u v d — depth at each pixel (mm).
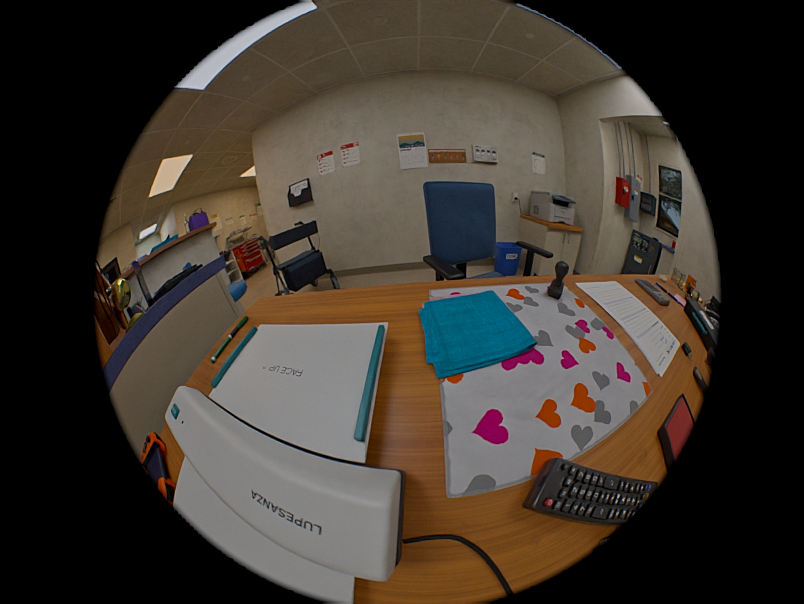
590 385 111
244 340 198
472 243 869
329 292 365
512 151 1357
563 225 1262
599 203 976
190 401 66
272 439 85
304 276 1513
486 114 1139
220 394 117
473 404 139
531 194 1530
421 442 116
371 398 132
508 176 1542
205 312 265
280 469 52
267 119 1015
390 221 1950
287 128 1197
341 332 213
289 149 1378
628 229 1029
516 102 943
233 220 2945
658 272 617
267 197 1703
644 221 785
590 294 241
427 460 102
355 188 1735
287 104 924
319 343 198
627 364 100
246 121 794
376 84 979
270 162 1431
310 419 115
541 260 1523
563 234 1325
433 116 1236
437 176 1641
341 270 2312
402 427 130
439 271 579
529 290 285
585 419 85
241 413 106
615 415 66
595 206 1052
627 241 1124
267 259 4198
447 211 759
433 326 228
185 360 175
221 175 1654
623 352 117
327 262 2254
